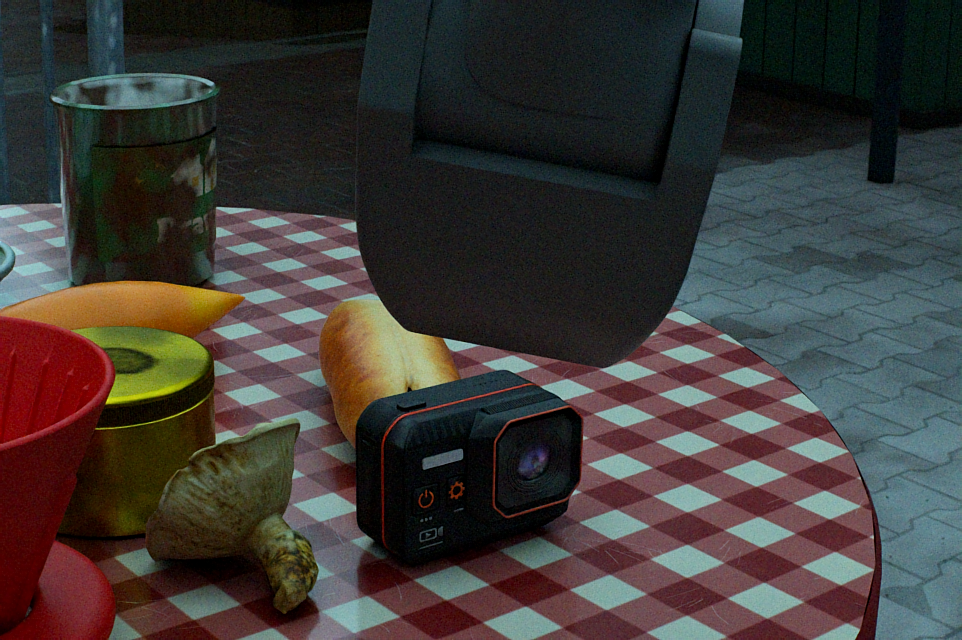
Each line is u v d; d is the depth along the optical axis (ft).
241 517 1.757
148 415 1.847
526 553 1.877
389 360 2.081
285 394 2.302
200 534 1.760
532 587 1.802
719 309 13.481
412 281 1.452
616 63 1.237
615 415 2.254
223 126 19.214
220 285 2.734
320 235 3.005
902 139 19.257
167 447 1.875
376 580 1.810
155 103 2.795
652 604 1.770
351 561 1.850
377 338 2.130
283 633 1.699
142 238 2.628
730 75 1.253
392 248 1.419
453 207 1.365
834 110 20.613
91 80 2.753
